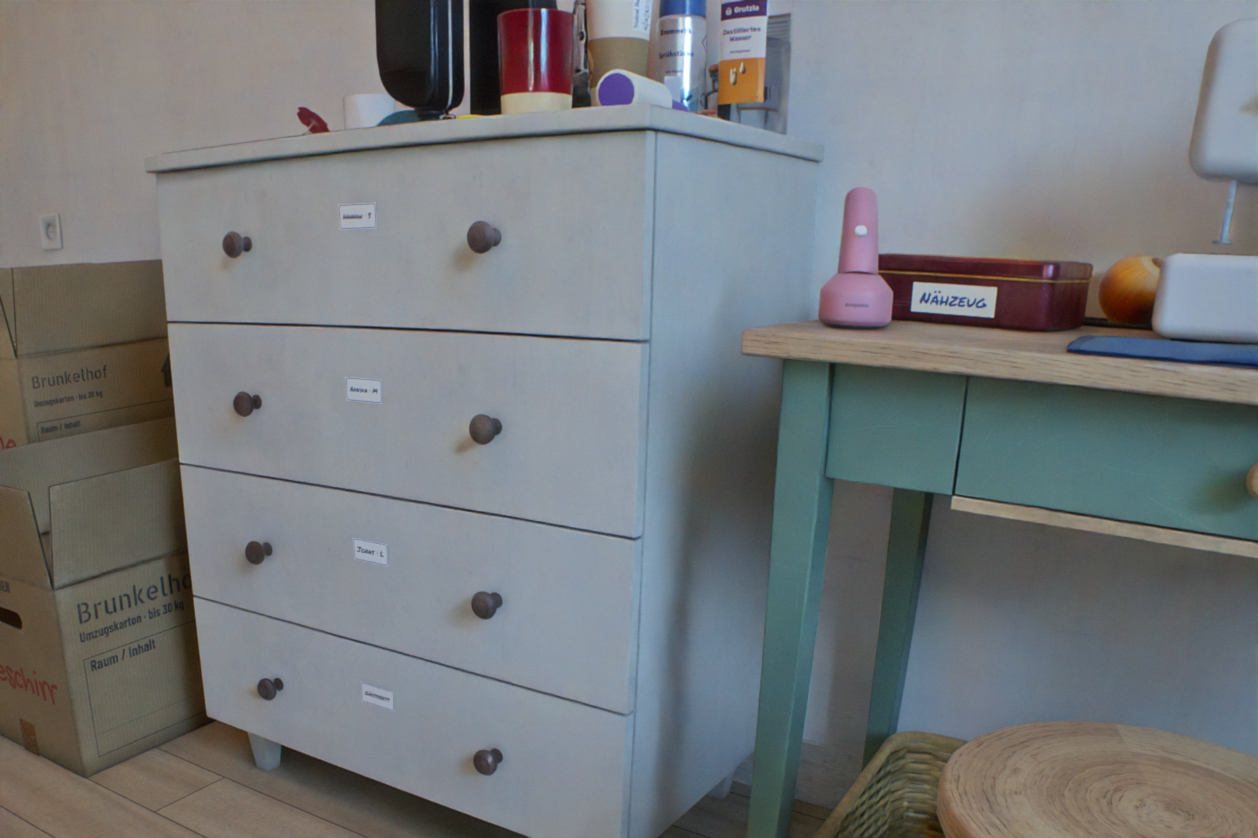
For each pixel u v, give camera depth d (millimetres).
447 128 1103
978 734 1455
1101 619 1308
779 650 1052
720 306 1185
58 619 1628
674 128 1009
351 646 1459
